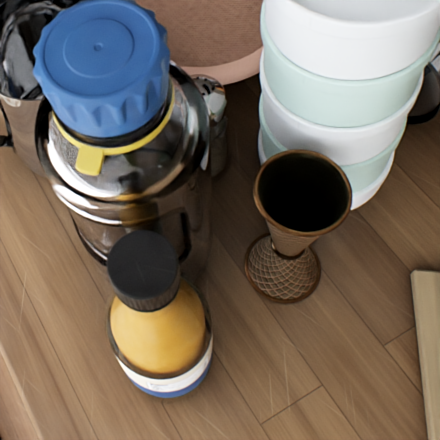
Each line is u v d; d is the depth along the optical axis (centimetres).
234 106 47.4
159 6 47.7
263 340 38.8
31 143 42.1
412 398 35.8
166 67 25.5
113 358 39.8
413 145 43.3
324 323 38.6
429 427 34.3
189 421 37.2
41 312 42.1
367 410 35.9
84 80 24.7
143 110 25.2
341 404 36.3
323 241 41.1
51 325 41.6
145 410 38.0
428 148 43.0
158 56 24.6
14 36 44.7
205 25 46.1
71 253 43.8
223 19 46.0
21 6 42.9
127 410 38.2
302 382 37.2
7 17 43.0
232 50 44.5
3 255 44.7
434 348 36.0
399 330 37.7
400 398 35.9
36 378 40.1
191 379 33.1
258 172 32.4
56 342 41.0
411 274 38.7
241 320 39.6
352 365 37.2
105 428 37.9
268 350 38.4
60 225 45.1
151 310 25.8
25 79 48.6
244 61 43.7
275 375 37.7
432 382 35.1
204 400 37.7
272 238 35.8
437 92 39.6
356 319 38.4
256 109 46.9
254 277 40.2
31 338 41.4
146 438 37.2
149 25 25.4
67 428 38.3
